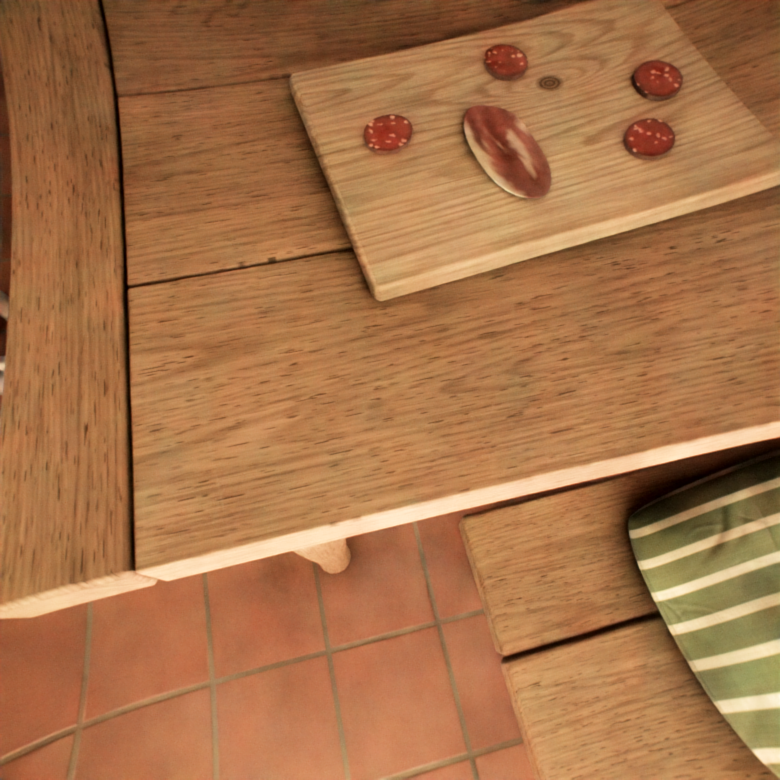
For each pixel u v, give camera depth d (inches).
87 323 12.96
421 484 11.37
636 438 11.87
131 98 16.29
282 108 16.26
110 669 36.43
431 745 34.74
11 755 34.95
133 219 14.36
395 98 15.44
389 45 17.55
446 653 36.95
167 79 16.67
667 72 15.74
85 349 12.66
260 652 36.86
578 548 22.75
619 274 13.77
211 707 35.51
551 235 13.41
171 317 13.06
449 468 11.53
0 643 37.24
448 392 12.30
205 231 14.22
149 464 11.50
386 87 15.64
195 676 36.24
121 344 12.76
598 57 16.26
